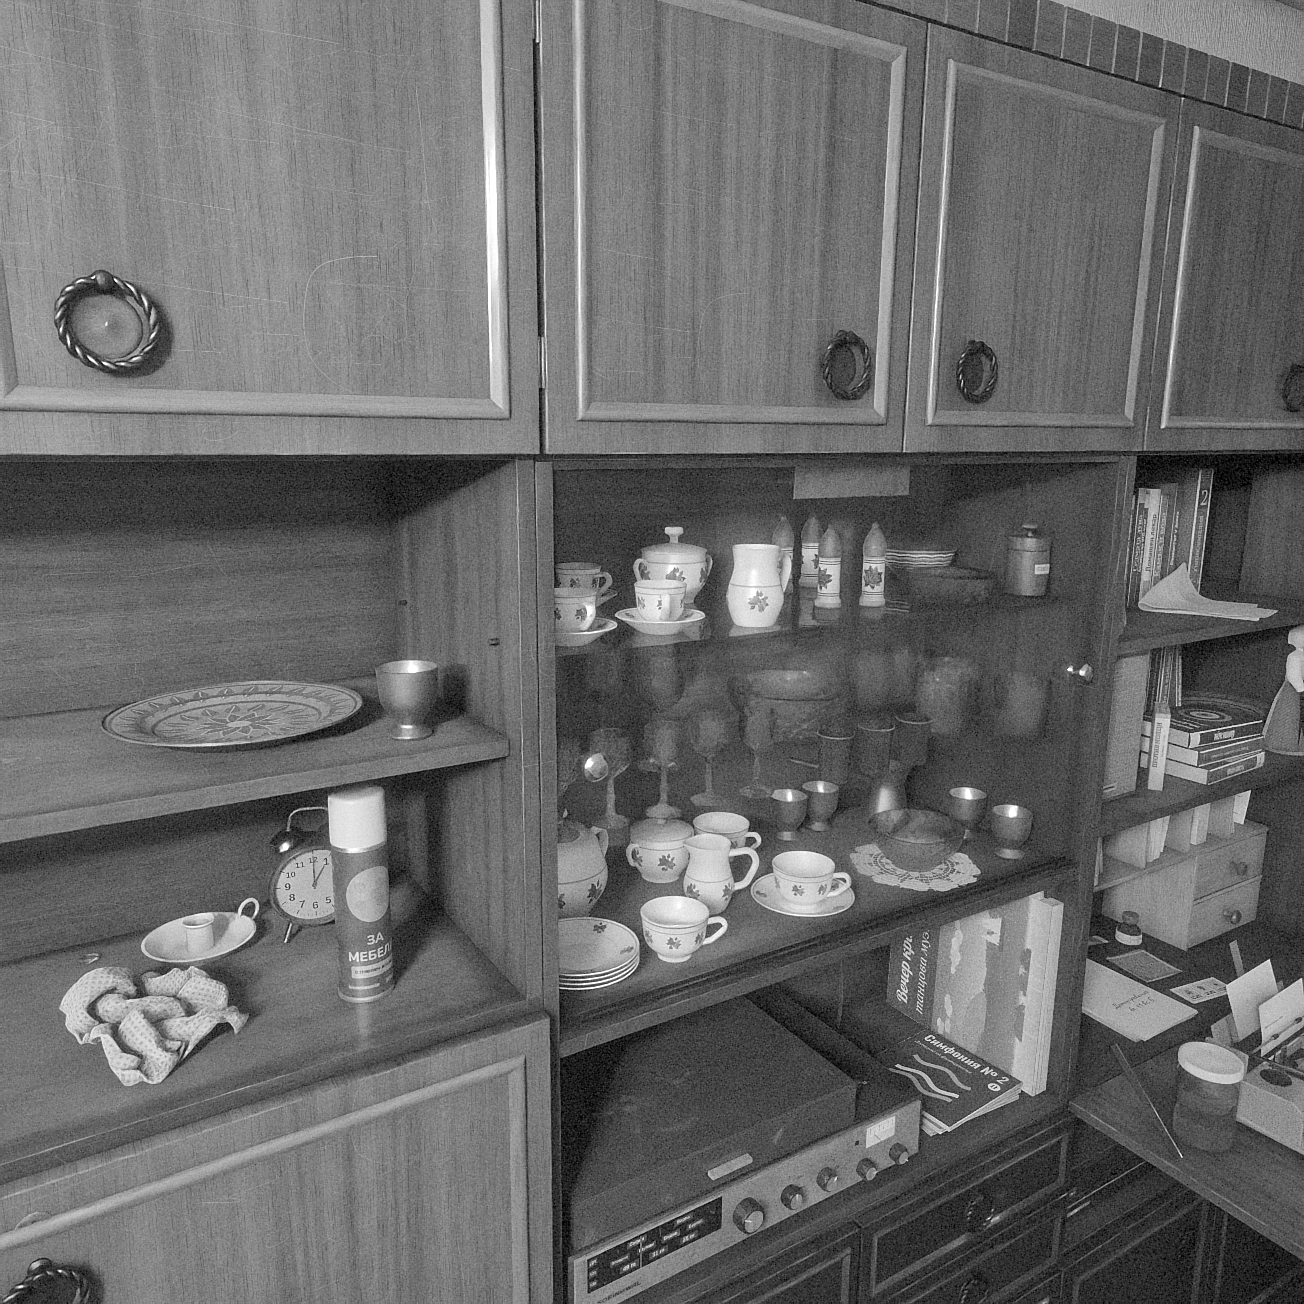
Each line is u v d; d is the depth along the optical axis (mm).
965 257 1160
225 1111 899
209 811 1205
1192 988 1947
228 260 765
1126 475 1420
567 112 884
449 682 1142
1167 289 1363
